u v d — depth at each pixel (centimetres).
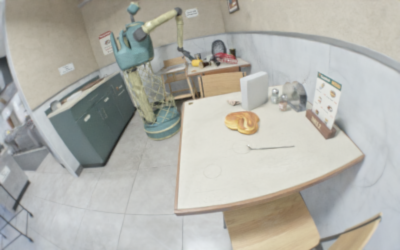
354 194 34.4
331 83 37.4
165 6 193.9
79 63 189.6
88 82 210.3
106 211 114.7
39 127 112.9
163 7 194.7
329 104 40.9
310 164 37.9
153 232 95.1
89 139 147.8
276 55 91.7
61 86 152.0
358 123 34.3
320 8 35.3
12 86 202.8
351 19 22.7
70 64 168.0
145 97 172.2
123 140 215.2
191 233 91.1
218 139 59.0
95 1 170.0
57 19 123.7
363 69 26.6
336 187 47.9
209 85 121.9
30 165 215.5
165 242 87.2
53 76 136.1
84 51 200.5
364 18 16.6
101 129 173.7
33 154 262.0
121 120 227.6
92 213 112.8
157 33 220.0
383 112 20.9
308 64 60.2
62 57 150.2
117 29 208.6
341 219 39.2
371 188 24.9
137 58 143.1
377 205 19.2
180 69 189.5
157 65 252.2
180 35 159.2
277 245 41.0
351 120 38.3
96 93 171.6
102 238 90.1
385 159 19.8
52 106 124.2
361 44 23.5
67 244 78.6
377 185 21.9
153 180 141.0
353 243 13.1
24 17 61.8
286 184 35.6
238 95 87.9
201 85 122.0
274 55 94.7
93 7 176.1
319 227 56.5
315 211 64.2
